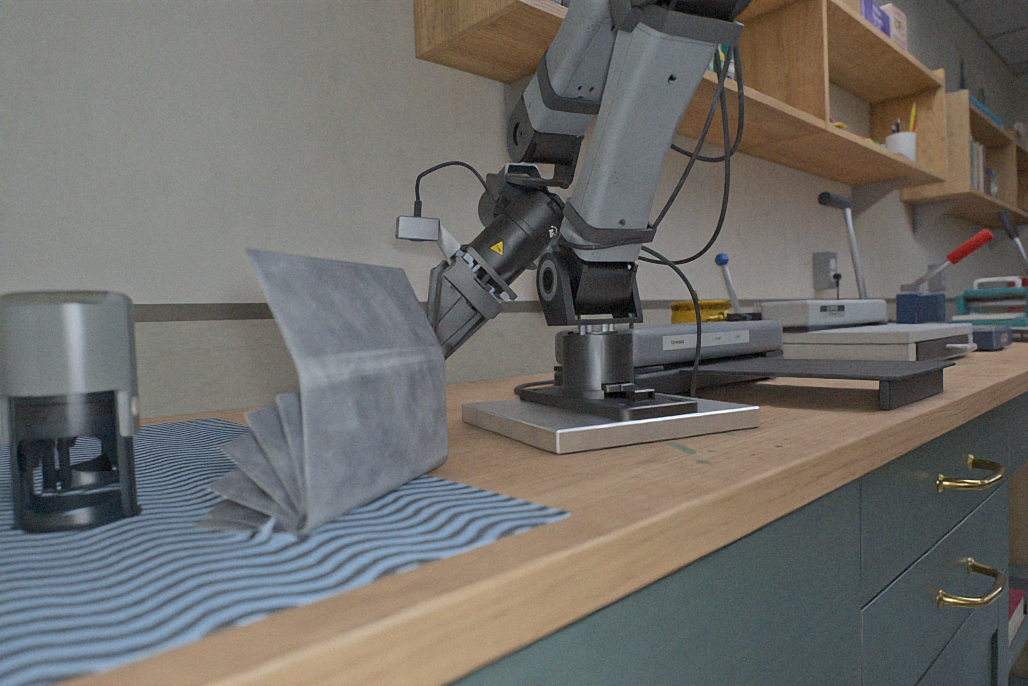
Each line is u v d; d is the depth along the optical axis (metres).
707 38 0.448
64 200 0.716
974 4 3.089
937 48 2.936
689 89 0.487
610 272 0.577
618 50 0.485
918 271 2.732
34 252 0.698
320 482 0.302
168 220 0.788
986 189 2.621
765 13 1.604
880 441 0.521
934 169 2.202
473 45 0.989
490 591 0.244
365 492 0.338
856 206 2.225
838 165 1.898
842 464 0.469
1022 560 1.458
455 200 1.083
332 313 0.337
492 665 0.274
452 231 1.079
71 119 0.720
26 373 0.312
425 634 0.224
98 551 0.288
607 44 0.544
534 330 1.207
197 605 0.228
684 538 0.331
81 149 0.727
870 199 2.191
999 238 3.564
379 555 0.272
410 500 0.357
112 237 0.748
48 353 0.313
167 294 0.788
